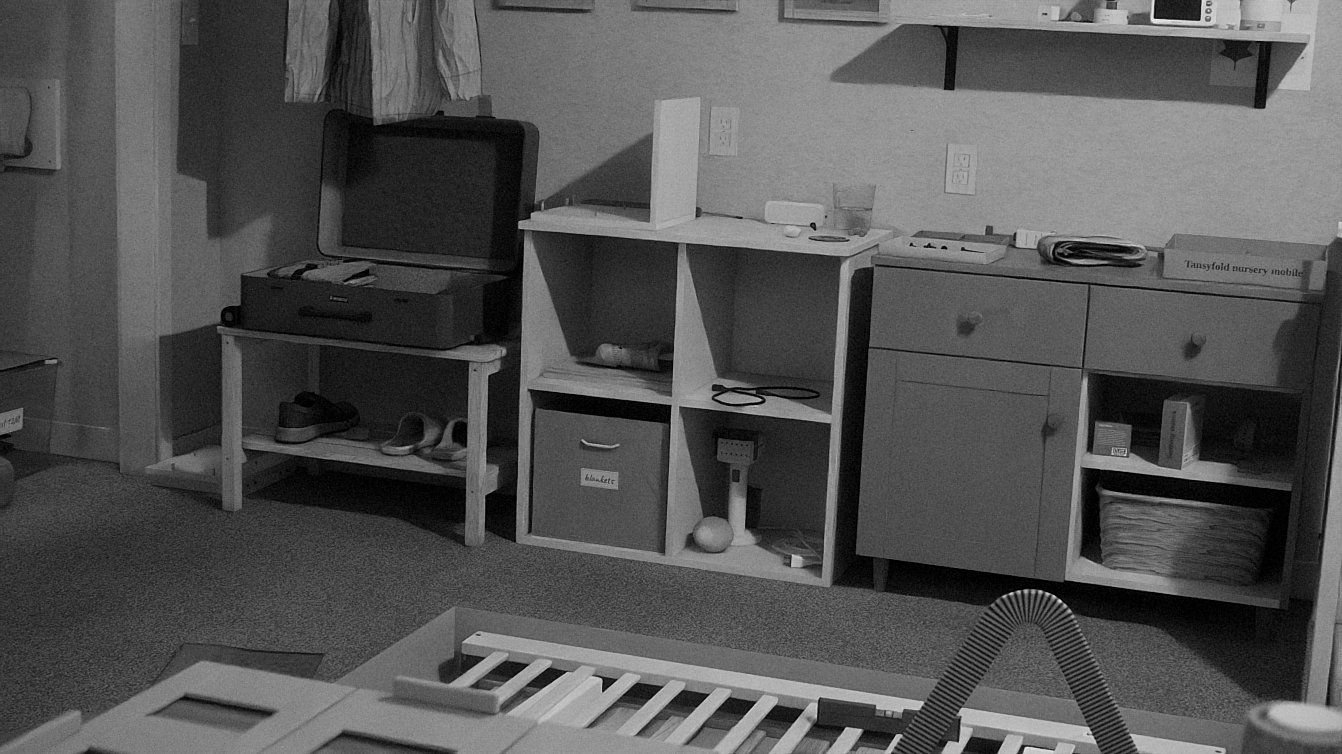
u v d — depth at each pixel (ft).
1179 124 13.781
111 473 16.195
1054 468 13.052
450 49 14.389
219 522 14.858
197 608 12.780
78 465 16.414
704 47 14.881
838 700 10.348
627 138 15.217
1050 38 13.987
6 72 16.312
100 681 11.360
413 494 15.943
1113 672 12.279
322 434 15.471
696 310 14.175
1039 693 11.842
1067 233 14.180
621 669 11.045
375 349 14.483
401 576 13.684
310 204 16.273
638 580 13.832
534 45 15.352
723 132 14.923
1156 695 11.886
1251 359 12.501
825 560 13.830
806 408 13.835
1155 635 13.060
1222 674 12.320
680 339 13.931
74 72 16.081
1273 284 12.509
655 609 13.185
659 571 14.073
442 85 14.466
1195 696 11.894
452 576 13.737
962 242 13.612
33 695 11.085
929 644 12.687
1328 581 11.143
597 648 11.353
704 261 14.235
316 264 14.866
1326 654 11.215
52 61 16.137
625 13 15.051
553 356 14.829
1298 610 13.750
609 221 13.993
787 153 14.798
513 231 15.507
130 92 15.545
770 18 14.667
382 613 12.849
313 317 14.524
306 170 16.232
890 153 14.528
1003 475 13.187
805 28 14.588
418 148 15.741
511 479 15.020
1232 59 13.578
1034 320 12.939
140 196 15.675
